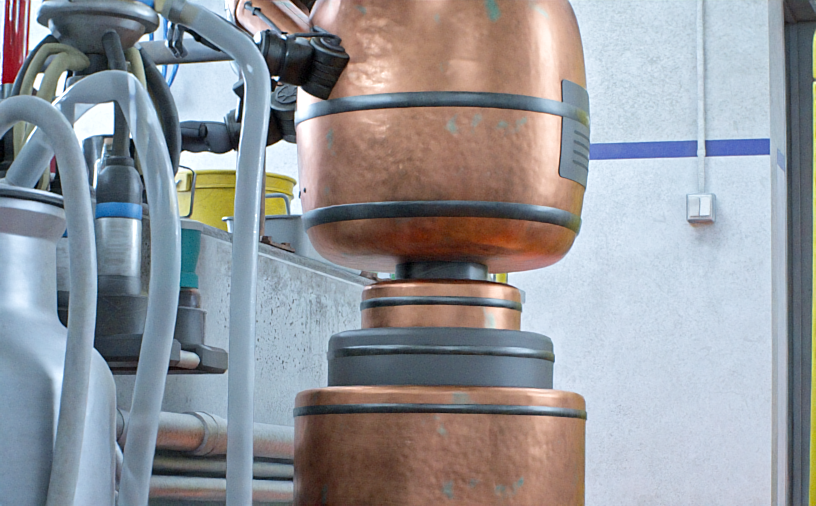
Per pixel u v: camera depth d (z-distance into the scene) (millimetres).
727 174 6211
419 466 2735
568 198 2861
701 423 6182
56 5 2122
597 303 6294
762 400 6137
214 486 3008
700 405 6187
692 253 6224
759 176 6184
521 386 2827
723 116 6226
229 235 3231
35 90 2736
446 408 2737
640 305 6257
